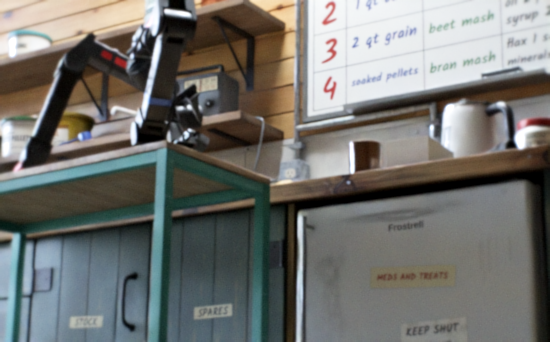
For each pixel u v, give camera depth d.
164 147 2.290
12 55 3.946
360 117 3.268
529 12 3.067
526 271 2.290
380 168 2.630
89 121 3.755
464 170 2.389
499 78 2.998
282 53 3.512
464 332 2.332
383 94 3.262
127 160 2.346
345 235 2.541
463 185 2.476
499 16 3.114
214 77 3.412
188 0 2.483
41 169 2.494
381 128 3.248
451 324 2.351
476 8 3.159
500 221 2.345
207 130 3.347
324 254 2.560
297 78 3.424
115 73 2.949
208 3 3.505
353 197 2.596
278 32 3.539
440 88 3.089
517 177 2.402
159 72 2.489
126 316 2.835
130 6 3.921
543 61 3.012
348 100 3.323
